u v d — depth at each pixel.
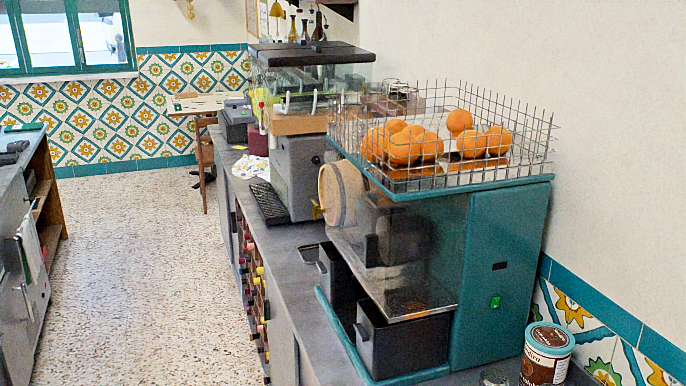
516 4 1.353
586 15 1.143
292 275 1.765
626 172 1.095
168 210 4.350
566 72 1.219
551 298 1.365
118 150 5.045
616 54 1.082
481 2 1.492
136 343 2.816
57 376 2.586
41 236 3.608
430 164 1.222
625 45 1.059
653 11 0.991
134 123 5.004
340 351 1.417
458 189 1.128
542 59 1.288
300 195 2.051
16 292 2.428
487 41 1.488
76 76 4.623
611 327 1.185
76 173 4.994
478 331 1.309
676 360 1.036
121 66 4.813
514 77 1.396
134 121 4.997
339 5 2.374
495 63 1.466
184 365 2.664
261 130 2.204
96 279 3.387
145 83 4.907
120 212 4.308
